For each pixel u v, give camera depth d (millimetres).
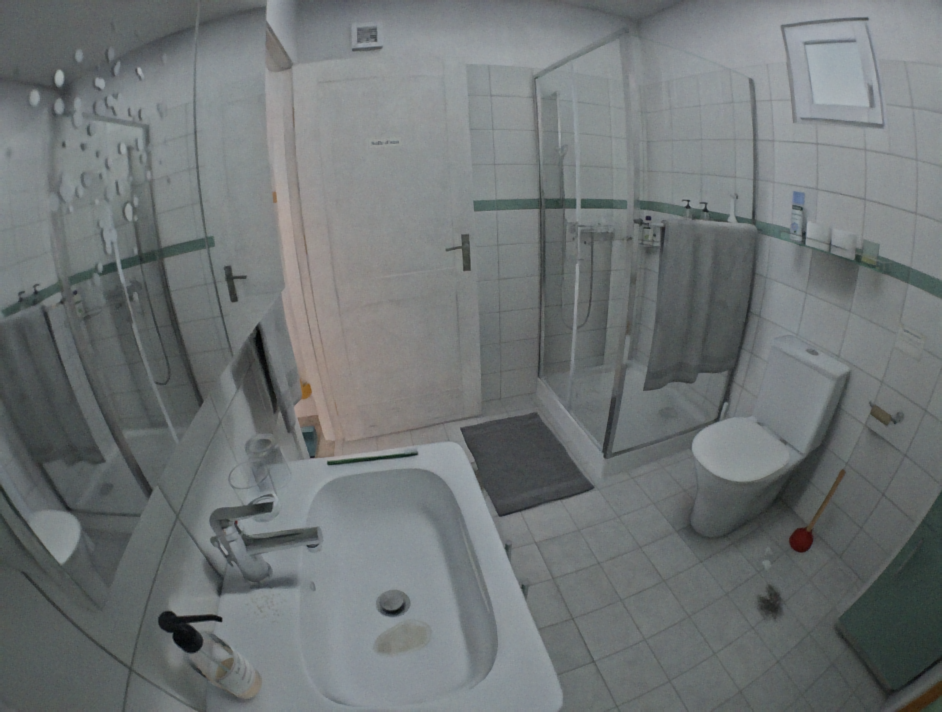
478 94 1804
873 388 891
